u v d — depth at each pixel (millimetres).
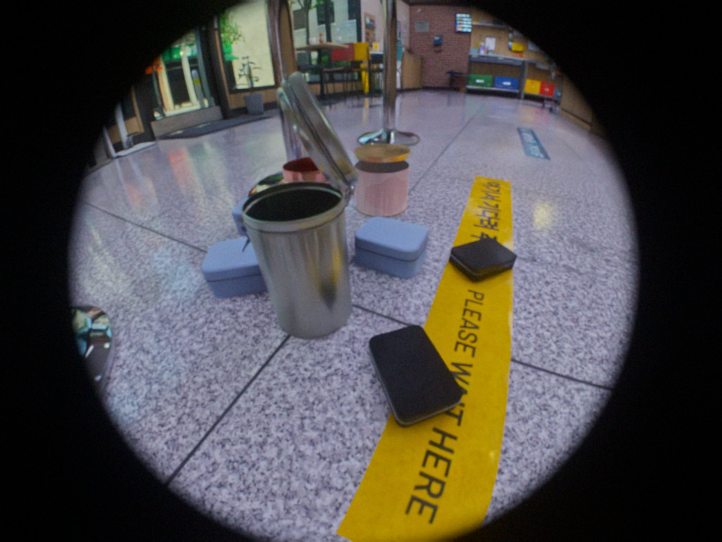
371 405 252
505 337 306
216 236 541
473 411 239
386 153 534
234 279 367
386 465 207
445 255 449
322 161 192
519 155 990
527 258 433
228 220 600
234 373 284
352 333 324
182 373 284
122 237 572
